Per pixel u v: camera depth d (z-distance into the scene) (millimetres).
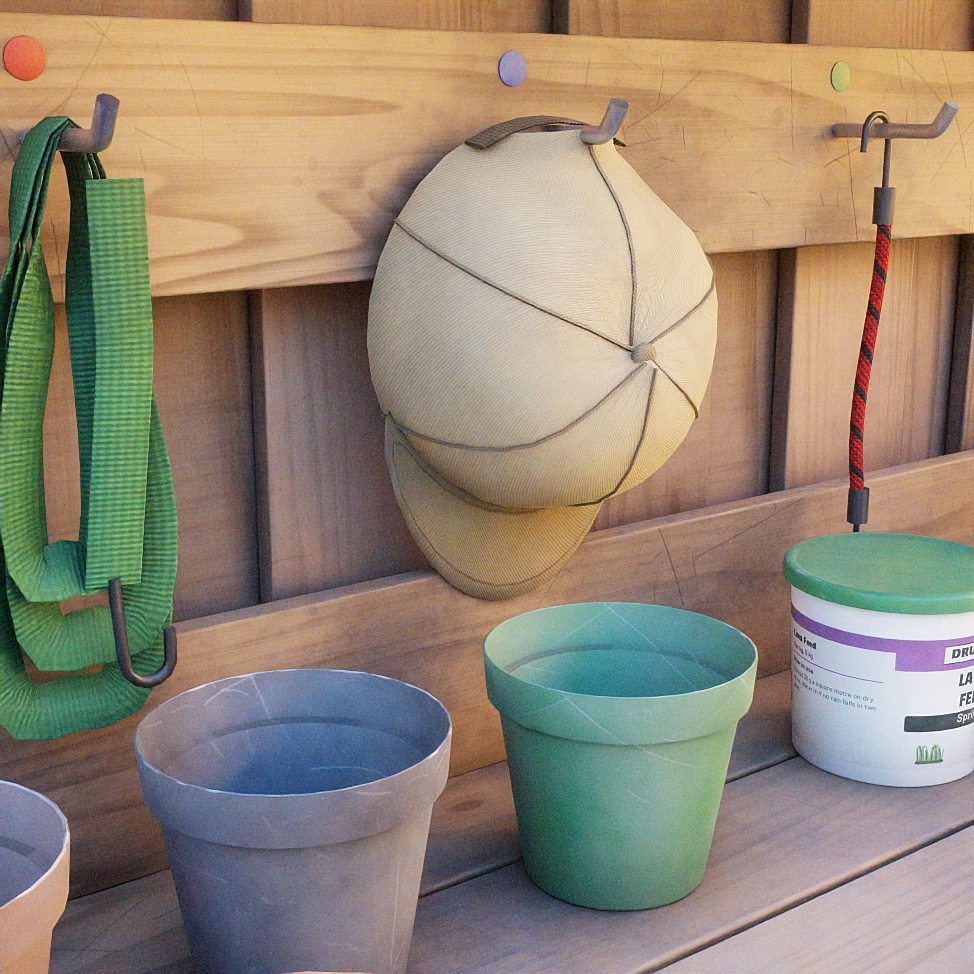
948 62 960
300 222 698
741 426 1008
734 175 864
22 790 553
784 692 947
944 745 809
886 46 994
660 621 757
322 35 685
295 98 683
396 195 727
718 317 974
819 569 829
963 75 972
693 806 676
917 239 1083
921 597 777
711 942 668
